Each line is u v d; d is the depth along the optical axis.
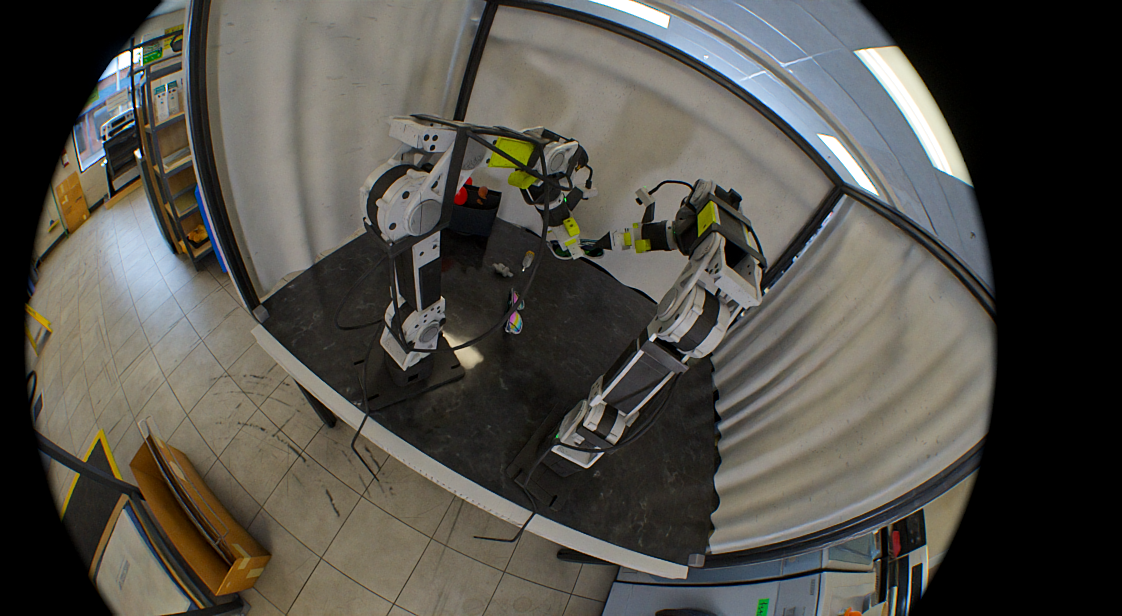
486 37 0.588
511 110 0.769
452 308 0.709
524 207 1.010
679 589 0.631
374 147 0.629
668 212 0.794
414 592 0.781
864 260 0.340
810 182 0.483
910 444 0.130
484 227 0.887
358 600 0.688
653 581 0.773
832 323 0.423
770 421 0.531
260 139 0.335
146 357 0.784
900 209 0.185
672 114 0.592
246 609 0.450
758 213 0.651
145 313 0.890
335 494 0.923
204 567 0.390
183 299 1.085
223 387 0.961
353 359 0.534
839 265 0.426
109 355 0.607
